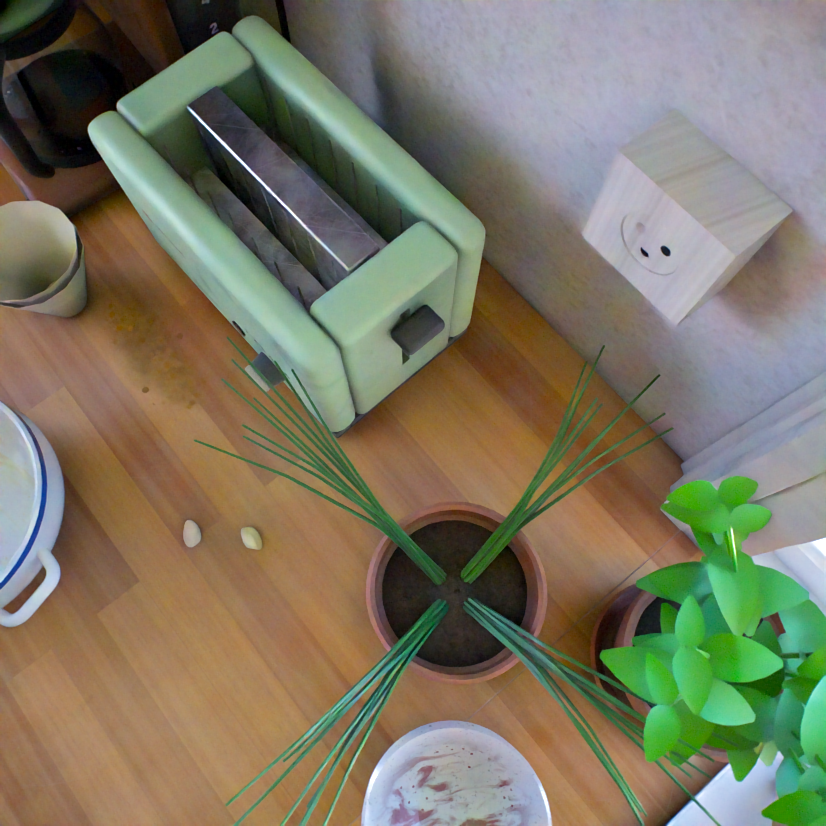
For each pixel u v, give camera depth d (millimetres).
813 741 357
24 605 517
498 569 500
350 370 506
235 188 559
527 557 491
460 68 518
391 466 621
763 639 435
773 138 345
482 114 534
